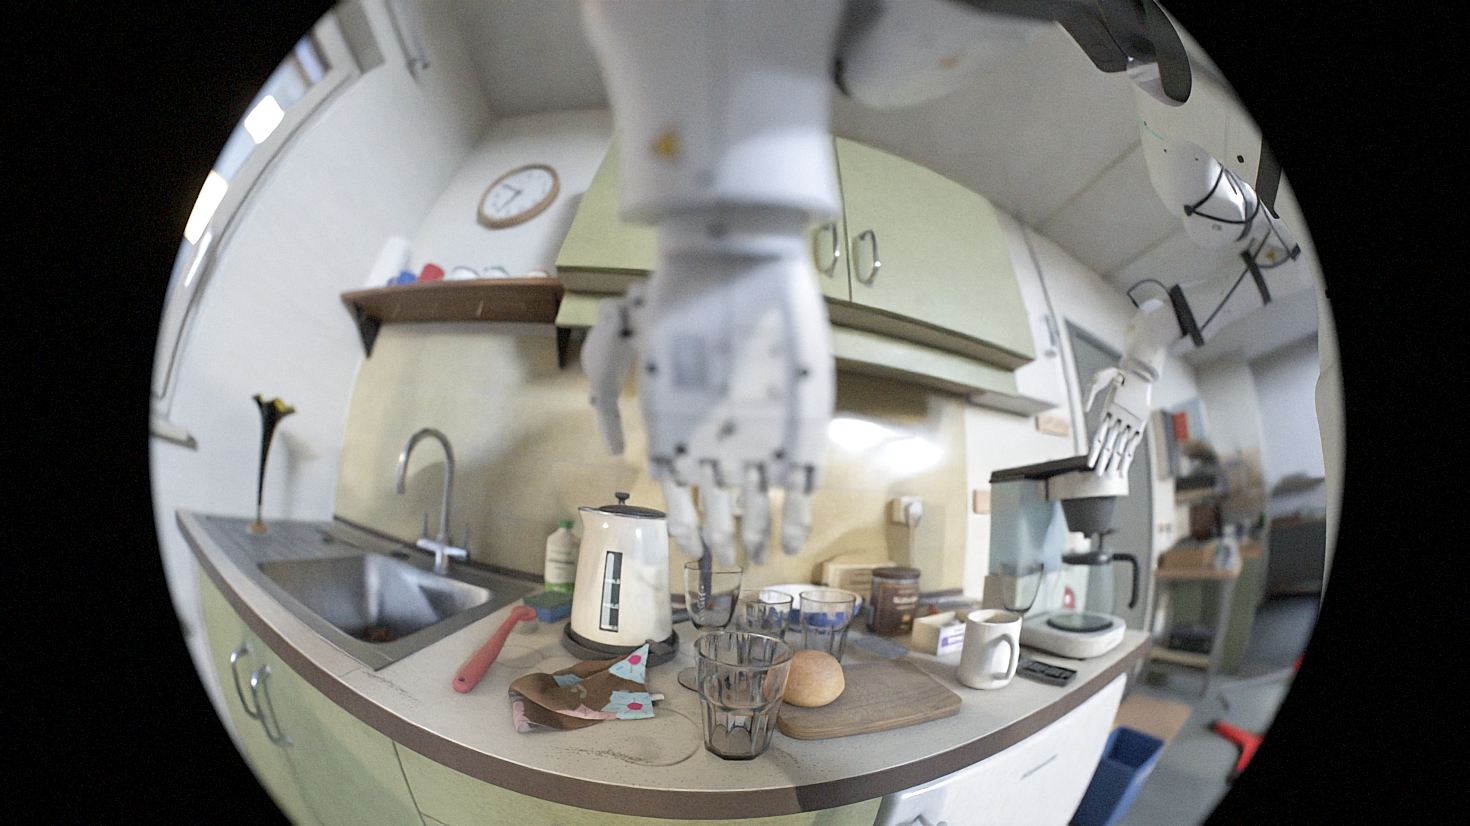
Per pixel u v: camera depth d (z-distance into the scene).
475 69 0.653
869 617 0.625
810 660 0.340
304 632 0.150
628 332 0.160
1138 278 1.326
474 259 0.832
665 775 0.200
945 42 0.050
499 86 0.789
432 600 0.519
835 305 0.635
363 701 0.137
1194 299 0.222
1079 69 0.442
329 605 0.332
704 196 0.078
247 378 0.262
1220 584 0.732
